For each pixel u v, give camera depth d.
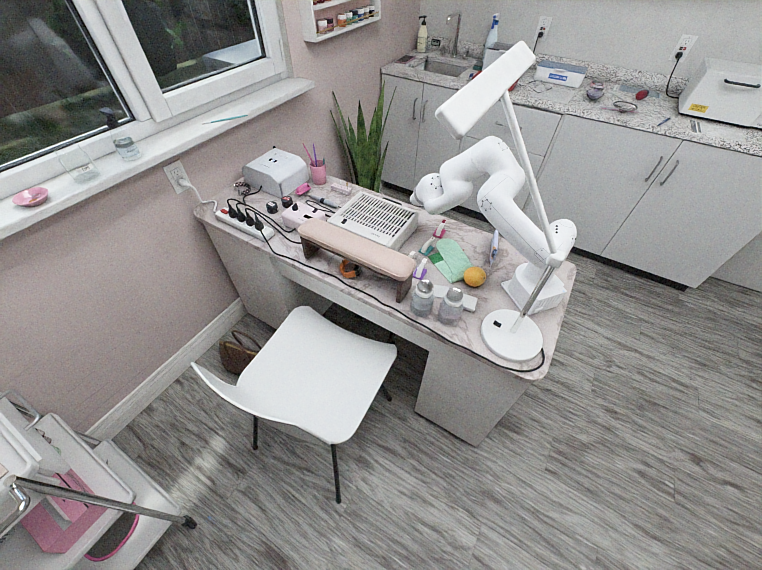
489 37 2.029
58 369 1.162
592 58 1.927
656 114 1.648
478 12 2.064
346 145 2.115
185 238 1.386
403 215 1.237
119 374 1.376
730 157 1.505
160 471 1.379
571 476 1.389
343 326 1.863
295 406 1.117
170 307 1.460
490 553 1.220
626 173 1.756
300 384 1.172
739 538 1.260
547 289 0.969
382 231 1.132
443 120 0.440
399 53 2.215
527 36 2.015
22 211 0.864
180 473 1.375
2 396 0.826
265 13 1.304
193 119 1.239
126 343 1.347
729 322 1.920
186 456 1.417
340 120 1.960
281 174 1.334
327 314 1.916
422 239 1.219
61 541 0.849
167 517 1.095
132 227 1.185
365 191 1.416
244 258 1.387
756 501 1.339
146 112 1.107
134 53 0.998
